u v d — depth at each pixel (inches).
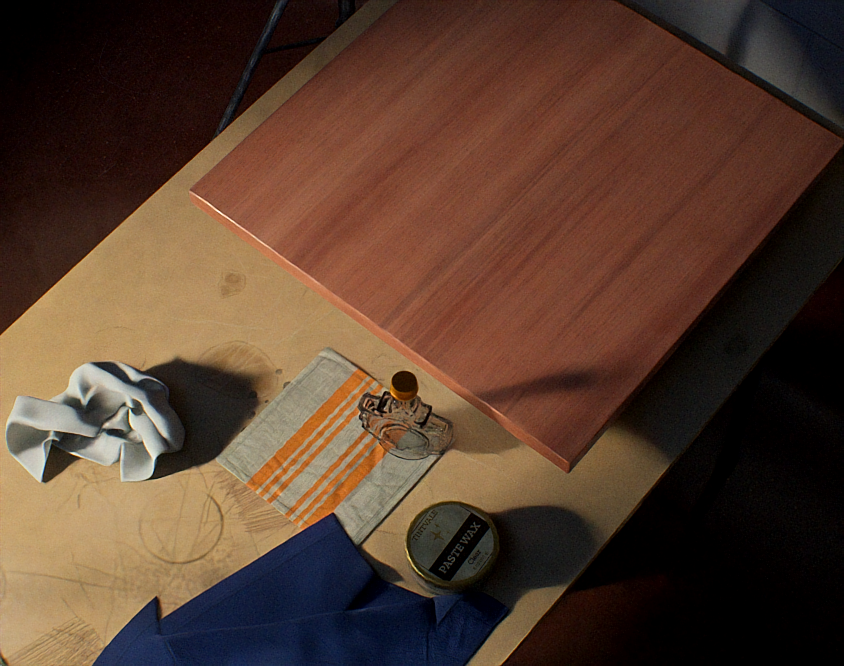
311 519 74.49
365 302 76.51
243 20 129.56
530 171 80.15
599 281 77.03
